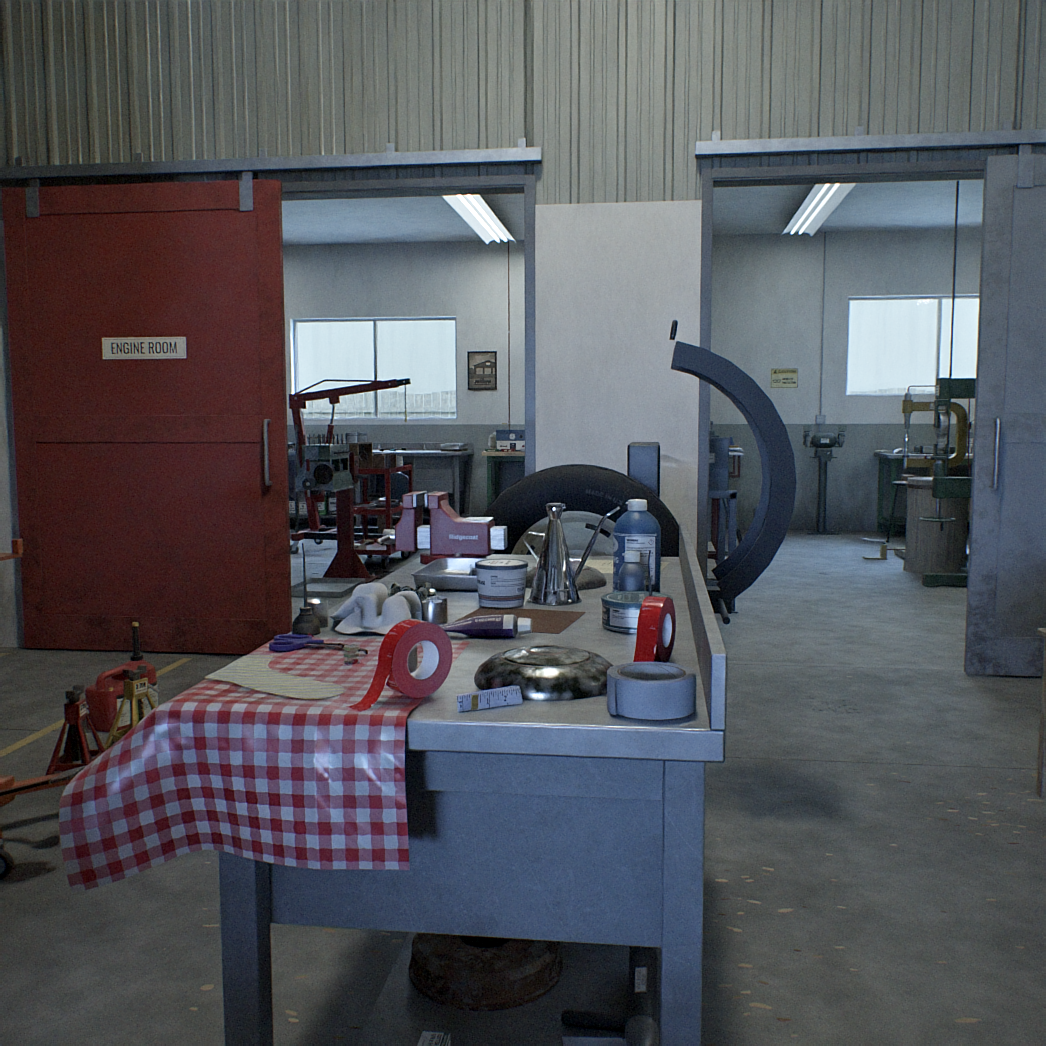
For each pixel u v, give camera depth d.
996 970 2.295
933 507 8.148
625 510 3.123
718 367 2.987
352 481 7.729
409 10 5.036
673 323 3.045
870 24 4.759
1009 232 4.701
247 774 1.238
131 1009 2.150
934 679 4.873
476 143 5.059
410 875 1.352
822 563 8.835
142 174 5.213
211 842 1.283
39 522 5.458
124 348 5.305
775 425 2.982
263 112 5.163
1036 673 4.876
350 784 1.214
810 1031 2.067
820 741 3.935
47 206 5.278
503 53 5.001
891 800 3.323
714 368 2.988
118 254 5.261
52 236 5.297
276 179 5.112
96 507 5.411
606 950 2.057
